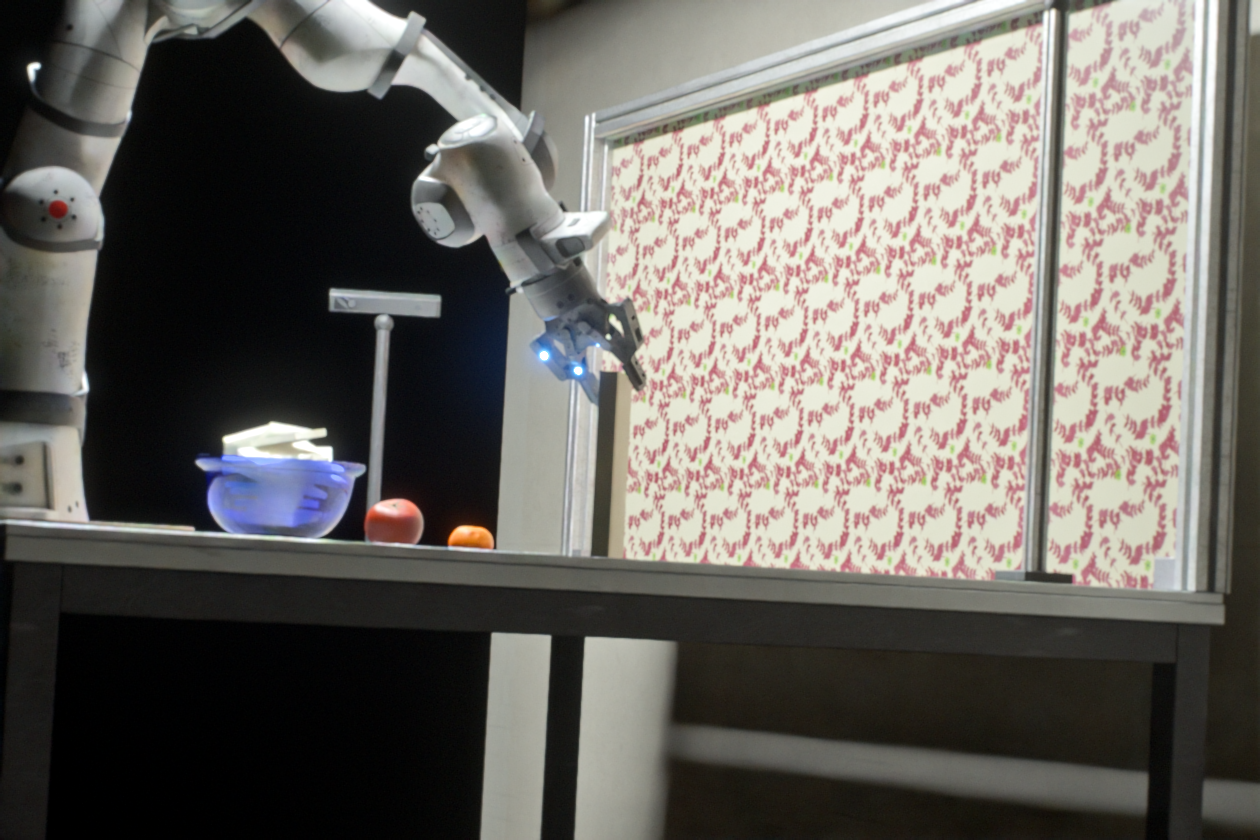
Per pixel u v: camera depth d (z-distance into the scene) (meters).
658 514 4.213
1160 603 2.902
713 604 2.689
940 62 3.554
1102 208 3.199
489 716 5.325
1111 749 3.419
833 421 3.741
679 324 4.195
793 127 3.907
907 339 3.579
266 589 2.498
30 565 2.407
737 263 4.035
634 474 4.302
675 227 4.233
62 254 2.983
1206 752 3.241
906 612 2.781
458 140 3.028
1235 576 3.215
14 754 2.396
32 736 2.403
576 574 2.617
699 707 4.488
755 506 3.928
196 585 2.470
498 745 5.272
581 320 3.099
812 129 3.855
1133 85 3.160
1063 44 2.910
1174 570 2.957
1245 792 3.168
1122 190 3.165
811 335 3.815
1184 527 2.949
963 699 3.747
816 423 3.783
